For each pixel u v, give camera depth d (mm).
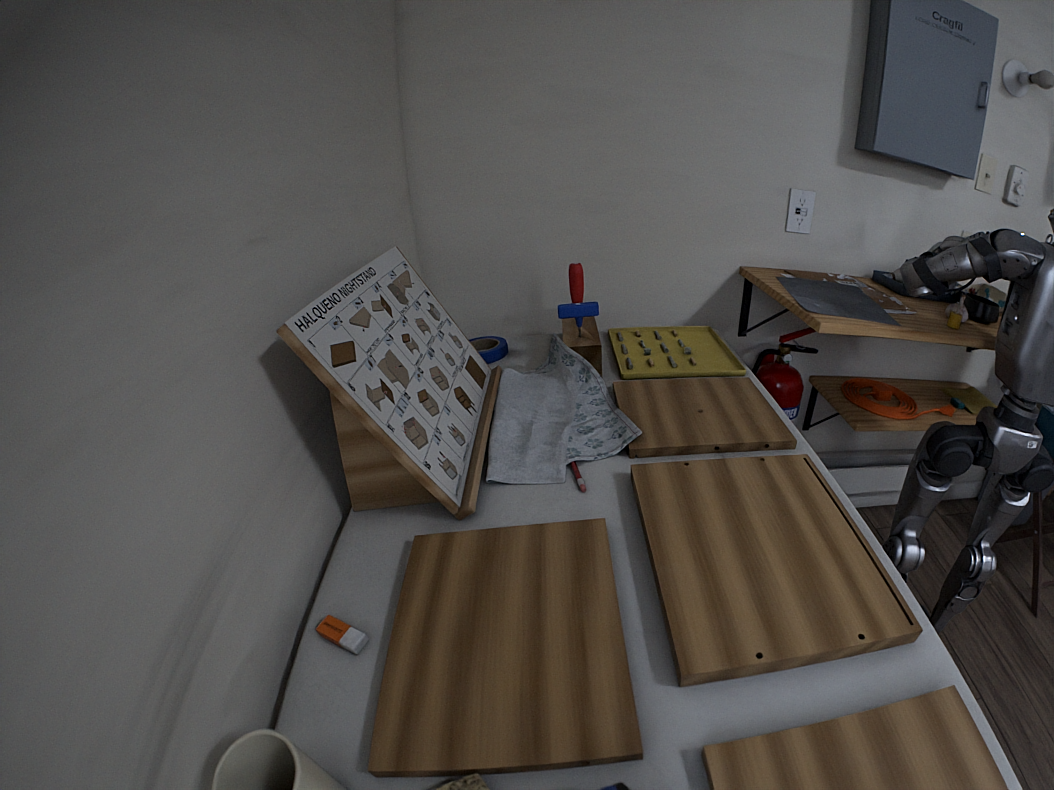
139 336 231
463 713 379
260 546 411
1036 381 700
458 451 634
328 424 578
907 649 453
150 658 240
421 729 364
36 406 143
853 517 608
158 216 221
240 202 327
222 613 338
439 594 475
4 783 93
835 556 522
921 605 1410
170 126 196
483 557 516
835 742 366
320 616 461
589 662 424
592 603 474
